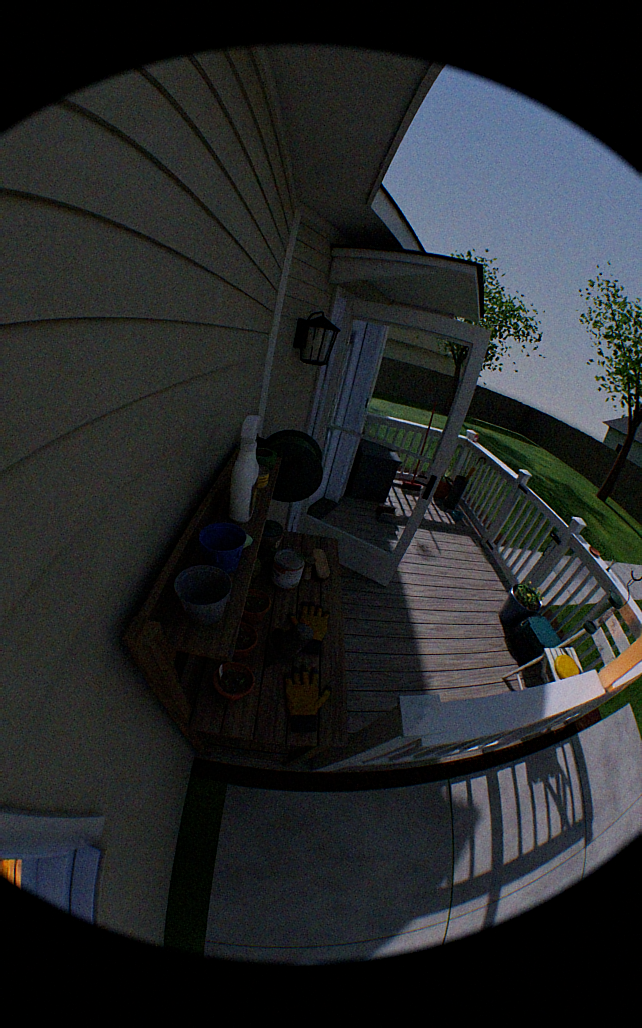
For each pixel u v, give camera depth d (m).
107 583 0.349
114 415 0.314
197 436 0.653
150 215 0.196
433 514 3.497
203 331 0.512
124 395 0.315
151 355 0.352
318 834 0.713
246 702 0.680
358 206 0.868
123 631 0.401
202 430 0.680
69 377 0.212
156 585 0.450
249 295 0.731
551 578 2.653
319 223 1.085
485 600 2.280
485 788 0.854
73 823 0.128
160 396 0.424
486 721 0.582
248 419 0.626
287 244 1.010
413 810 0.812
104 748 0.293
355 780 1.000
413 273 1.155
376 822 0.768
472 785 0.893
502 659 1.713
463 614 2.112
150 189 0.164
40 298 0.134
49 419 0.200
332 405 1.949
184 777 0.820
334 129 0.305
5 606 0.164
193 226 0.295
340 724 0.653
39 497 0.210
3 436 0.151
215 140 0.171
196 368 0.528
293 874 0.485
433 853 0.532
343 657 0.855
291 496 1.481
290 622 0.951
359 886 0.398
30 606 0.202
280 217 0.732
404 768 1.054
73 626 0.269
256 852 0.594
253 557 0.637
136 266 0.234
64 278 0.147
